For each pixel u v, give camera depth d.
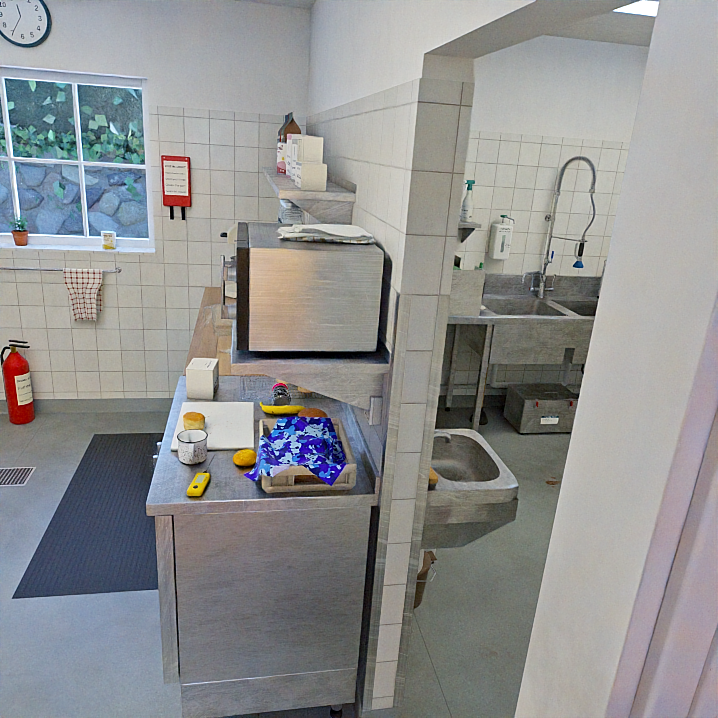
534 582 2.796
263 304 1.571
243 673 1.886
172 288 3.992
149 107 3.612
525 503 3.432
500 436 4.235
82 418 4.072
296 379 1.655
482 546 3.028
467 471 2.186
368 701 1.974
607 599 0.486
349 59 2.291
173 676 1.846
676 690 0.467
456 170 1.445
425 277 1.522
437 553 2.951
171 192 3.750
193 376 2.271
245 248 1.516
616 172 4.269
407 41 1.485
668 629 0.449
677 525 0.434
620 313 0.471
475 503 1.866
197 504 1.657
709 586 0.435
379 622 1.871
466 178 4.094
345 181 2.314
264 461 1.710
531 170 4.155
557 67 3.961
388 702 1.994
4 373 3.816
